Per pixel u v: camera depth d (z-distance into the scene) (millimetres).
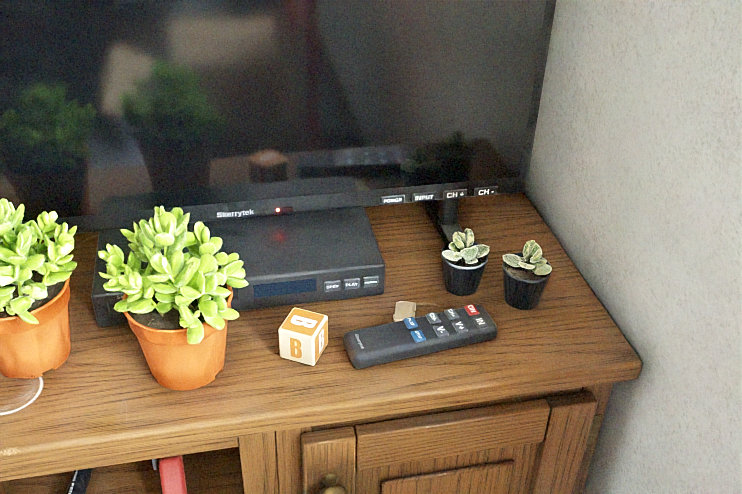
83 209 889
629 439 931
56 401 775
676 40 758
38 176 855
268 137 887
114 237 923
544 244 1017
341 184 943
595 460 1028
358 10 825
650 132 819
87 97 817
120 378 802
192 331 715
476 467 902
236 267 781
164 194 900
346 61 855
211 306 707
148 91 827
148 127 850
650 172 827
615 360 844
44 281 757
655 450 875
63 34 776
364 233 944
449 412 852
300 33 826
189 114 851
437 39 862
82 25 775
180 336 733
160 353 754
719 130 708
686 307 787
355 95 880
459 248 900
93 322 870
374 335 836
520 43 886
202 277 694
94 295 838
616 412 957
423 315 896
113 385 794
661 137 800
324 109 882
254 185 918
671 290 811
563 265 981
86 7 766
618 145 887
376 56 859
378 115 900
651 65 805
